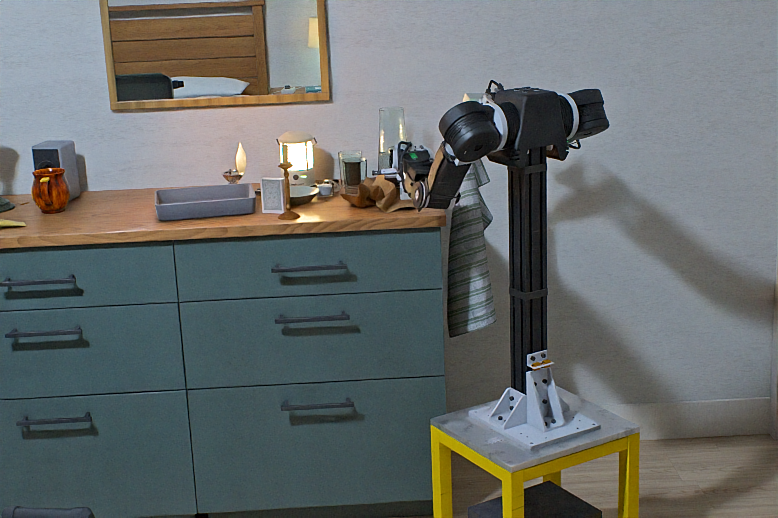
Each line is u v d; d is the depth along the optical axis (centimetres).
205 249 310.8
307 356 319.9
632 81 353.5
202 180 356.2
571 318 372.7
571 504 291.6
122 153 353.1
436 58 349.3
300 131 341.9
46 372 318.1
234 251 311.2
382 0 344.2
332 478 329.7
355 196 333.3
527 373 277.4
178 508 330.3
